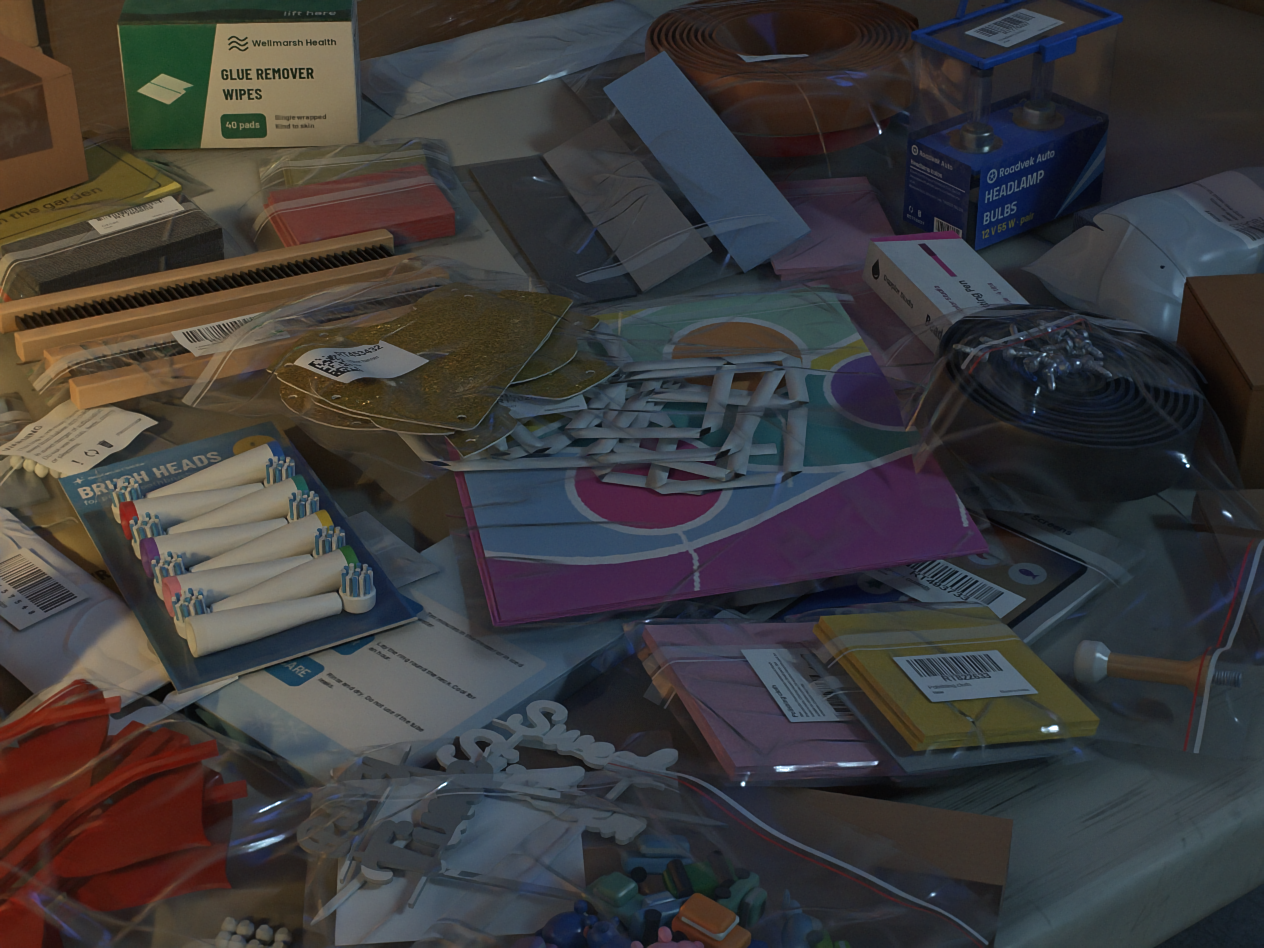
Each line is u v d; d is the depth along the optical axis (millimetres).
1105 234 1078
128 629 861
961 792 803
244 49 1225
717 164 1172
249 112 1243
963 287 1051
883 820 757
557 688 841
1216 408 977
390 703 826
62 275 1075
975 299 1043
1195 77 1330
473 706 824
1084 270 1086
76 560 924
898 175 1223
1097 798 800
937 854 743
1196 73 1335
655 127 1201
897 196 1201
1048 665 863
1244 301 991
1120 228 1073
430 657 849
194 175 1229
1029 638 870
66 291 1071
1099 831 785
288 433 1007
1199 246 1058
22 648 855
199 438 1004
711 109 1196
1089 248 1086
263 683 836
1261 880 817
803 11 1297
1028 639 870
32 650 853
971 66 1123
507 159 1242
